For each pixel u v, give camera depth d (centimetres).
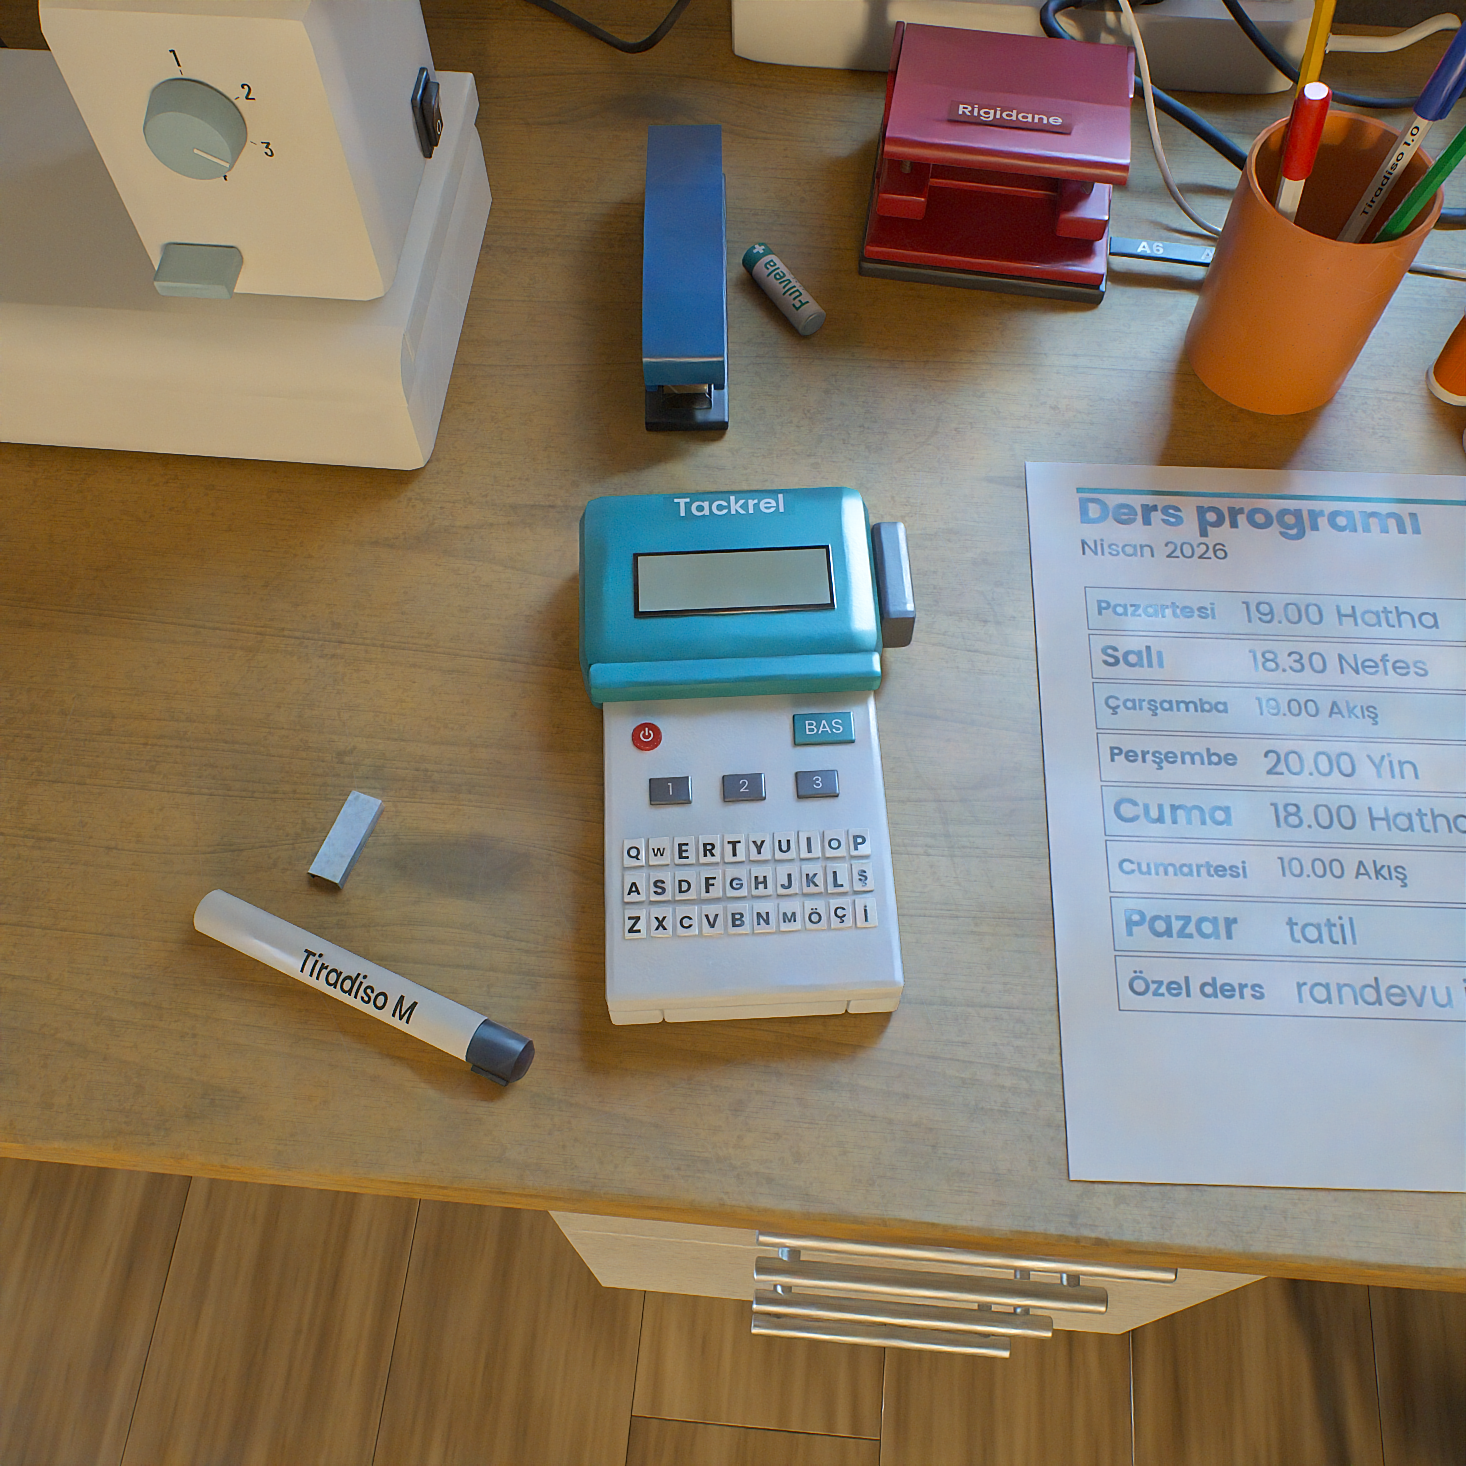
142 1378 113.7
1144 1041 50.6
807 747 52.6
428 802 54.9
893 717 56.5
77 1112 49.6
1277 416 63.2
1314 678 57.2
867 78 73.0
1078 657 57.6
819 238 68.0
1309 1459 110.9
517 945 52.4
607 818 51.4
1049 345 65.1
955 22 70.1
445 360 61.5
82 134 60.5
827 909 49.8
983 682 57.2
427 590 59.2
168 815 54.7
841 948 49.2
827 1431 111.9
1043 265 64.9
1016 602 58.9
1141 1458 111.0
